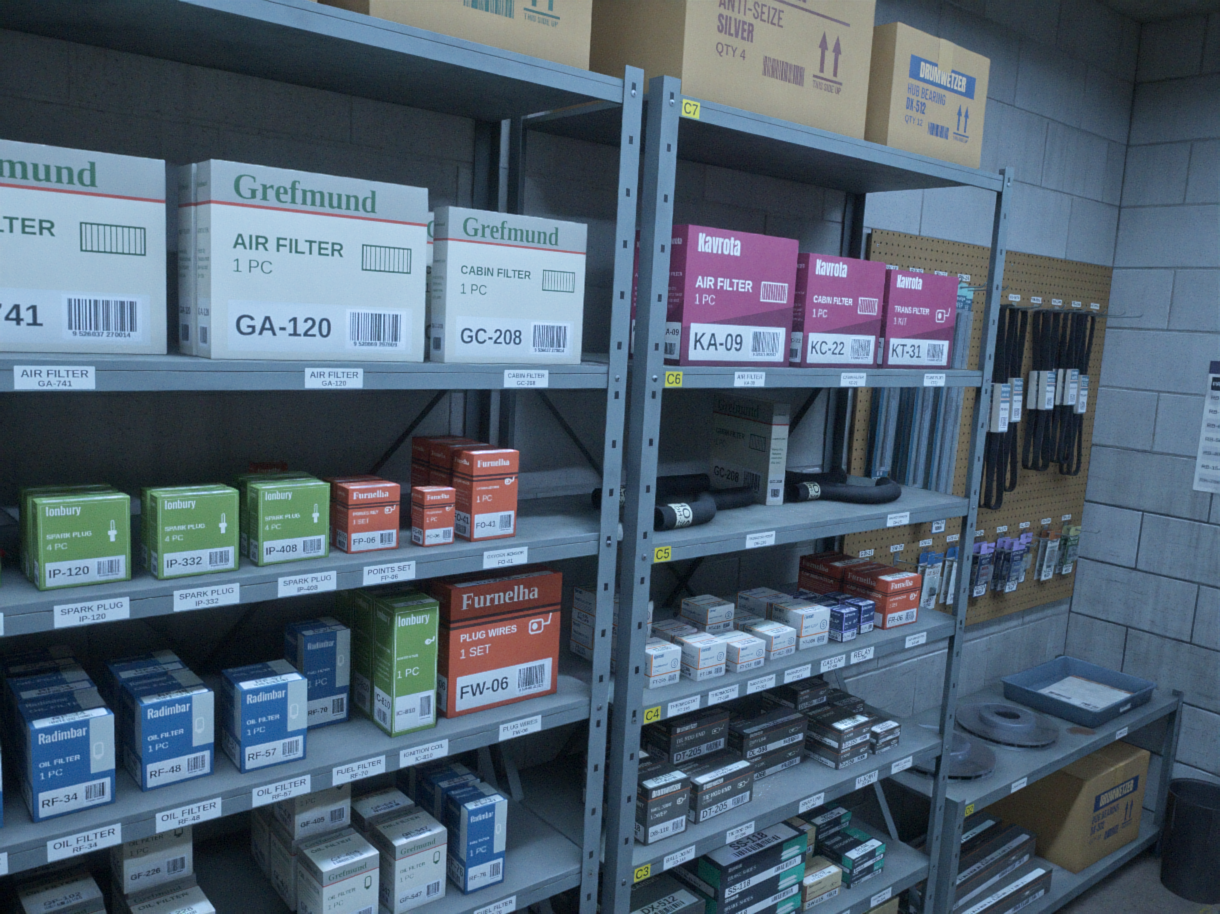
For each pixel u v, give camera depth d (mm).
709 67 1581
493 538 1455
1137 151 3291
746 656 1847
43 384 1027
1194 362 3187
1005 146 2852
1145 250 3287
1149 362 3295
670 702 1695
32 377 1019
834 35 1747
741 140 1810
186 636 1574
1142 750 3177
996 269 2139
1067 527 3374
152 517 1160
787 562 2500
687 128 1725
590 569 2090
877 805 2932
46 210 1100
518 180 1795
